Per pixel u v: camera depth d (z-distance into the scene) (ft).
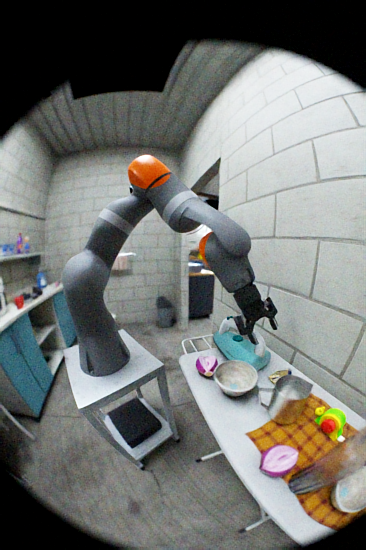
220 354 1.882
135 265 7.686
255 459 0.655
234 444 0.789
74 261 1.143
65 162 3.673
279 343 2.134
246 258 1.329
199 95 2.158
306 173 1.255
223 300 3.645
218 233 1.151
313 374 1.561
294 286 1.827
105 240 1.327
